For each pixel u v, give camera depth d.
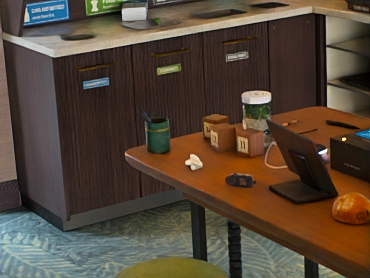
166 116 5.263
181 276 2.997
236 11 5.553
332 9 5.427
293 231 2.644
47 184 5.208
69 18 5.475
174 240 5.013
